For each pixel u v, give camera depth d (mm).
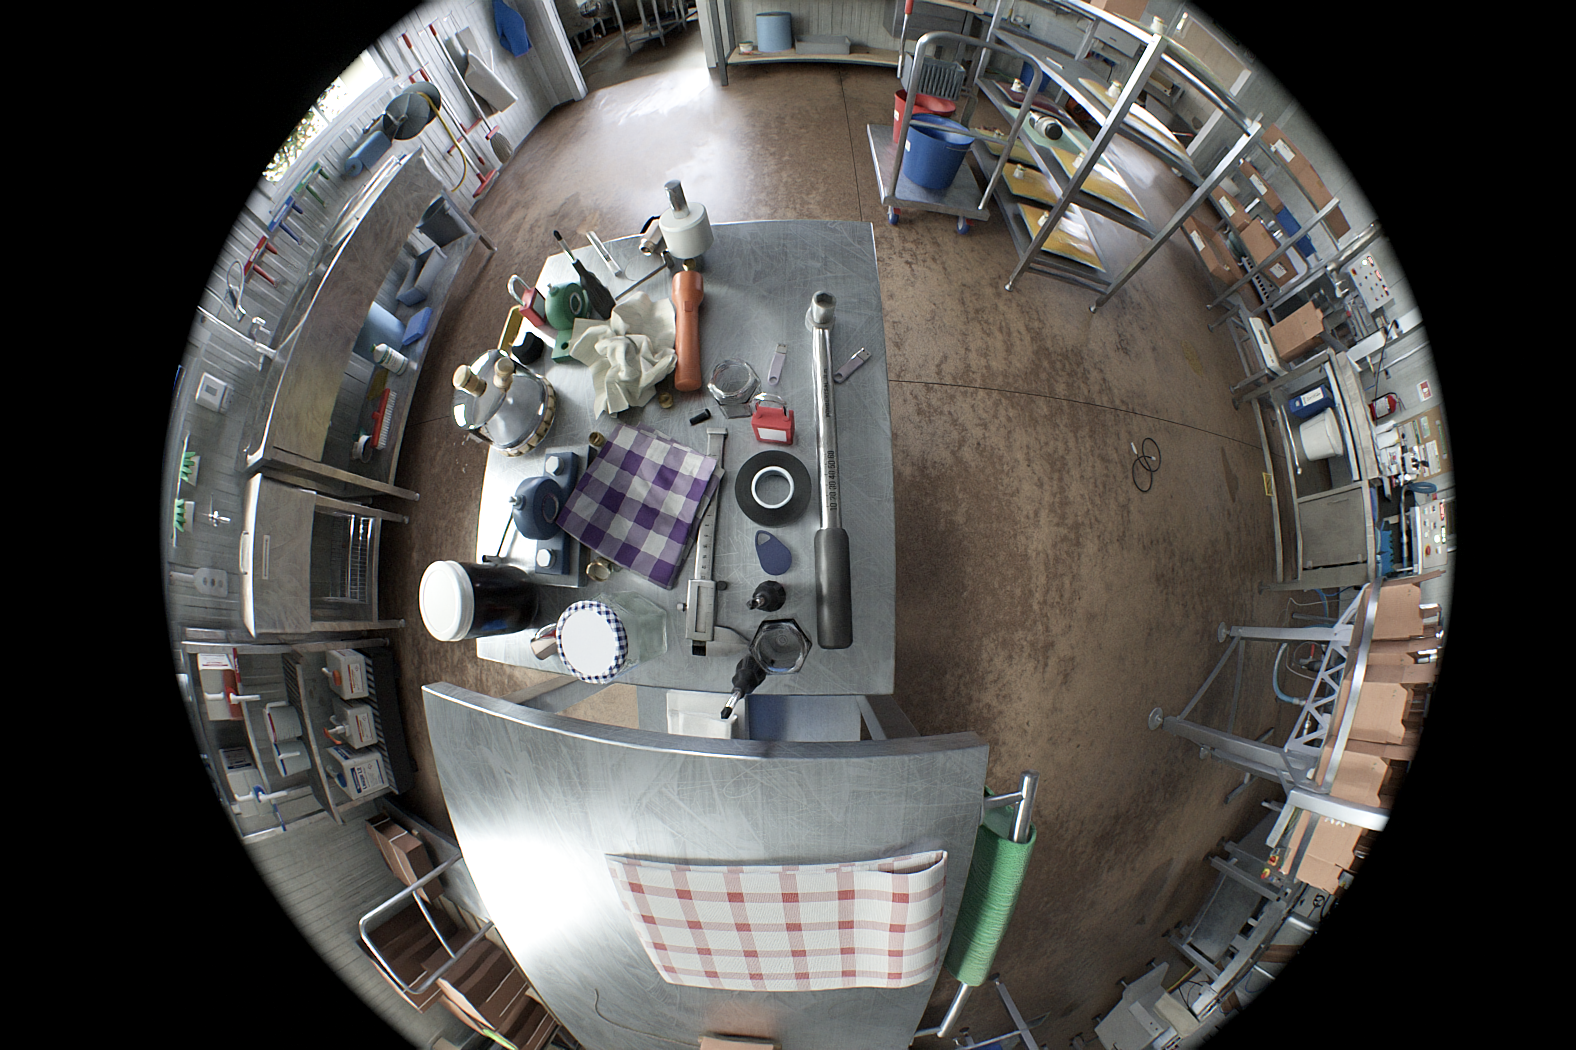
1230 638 1151
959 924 292
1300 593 1169
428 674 1126
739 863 269
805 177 1431
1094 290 1208
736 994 236
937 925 243
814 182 1425
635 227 1391
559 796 274
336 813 415
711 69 1702
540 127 1653
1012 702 1142
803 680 369
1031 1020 804
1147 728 1112
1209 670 1135
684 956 240
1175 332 1359
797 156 1460
